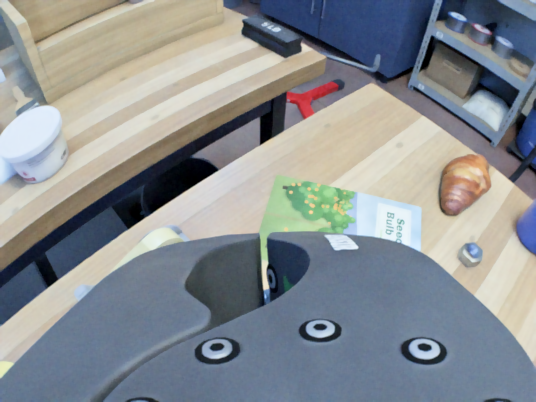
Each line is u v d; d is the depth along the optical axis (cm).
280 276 9.4
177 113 58.9
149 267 6.6
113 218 121.5
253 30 71.8
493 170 56.4
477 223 49.9
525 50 176.2
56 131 46.5
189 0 67.4
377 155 55.8
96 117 58.2
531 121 171.5
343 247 7.3
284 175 52.4
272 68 67.5
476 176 49.0
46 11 66.9
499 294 43.8
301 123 58.7
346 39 213.1
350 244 7.6
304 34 251.0
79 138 55.3
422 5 172.4
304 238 9.0
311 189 50.9
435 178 54.1
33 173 47.6
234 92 62.6
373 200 50.4
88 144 54.5
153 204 115.0
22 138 45.2
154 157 57.2
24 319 38.4
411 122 61.1
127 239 45.4
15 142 44.8
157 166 66.7
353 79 220.1
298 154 54.8
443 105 213.7
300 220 48.1
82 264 43.1
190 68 66.7
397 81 223.6
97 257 43.7
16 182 49.9
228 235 11.6
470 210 51.1
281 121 85.3
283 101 80.3
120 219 121.4
